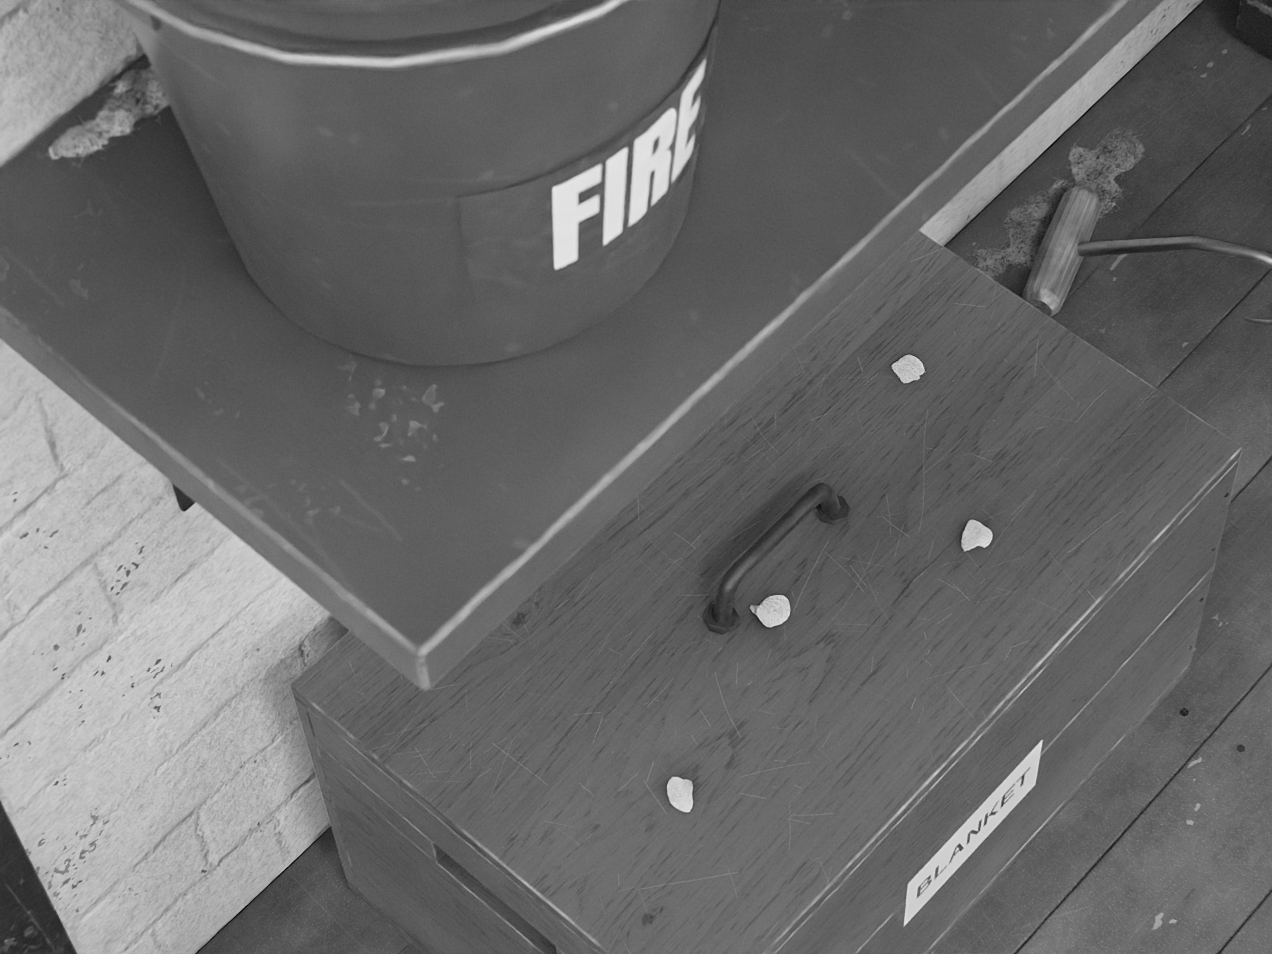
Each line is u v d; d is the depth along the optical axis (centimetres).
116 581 151.4
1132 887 184.4
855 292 178.1
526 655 164.4
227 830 177.9
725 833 157.5
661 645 164.4
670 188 113.9
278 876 187.6
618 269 115.0
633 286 117.4
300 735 178.3
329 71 98.0
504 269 110.2
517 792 159.5
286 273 113.7
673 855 156.9
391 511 113.0
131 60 127.4
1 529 140.3
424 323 113.4
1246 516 199.9
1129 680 181.5
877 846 158.2
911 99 123.9
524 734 161.5
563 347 117.1
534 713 162.3
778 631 164.6
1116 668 177.1
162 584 155.2
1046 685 166.4
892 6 127.0
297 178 105.3
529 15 96.5
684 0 103.0
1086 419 172.1
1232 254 203.4
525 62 98.8
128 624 154.8
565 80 100.8
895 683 162.4
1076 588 165.4
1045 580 165.8
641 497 170.2
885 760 159.7
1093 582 165.6
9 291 120.0
